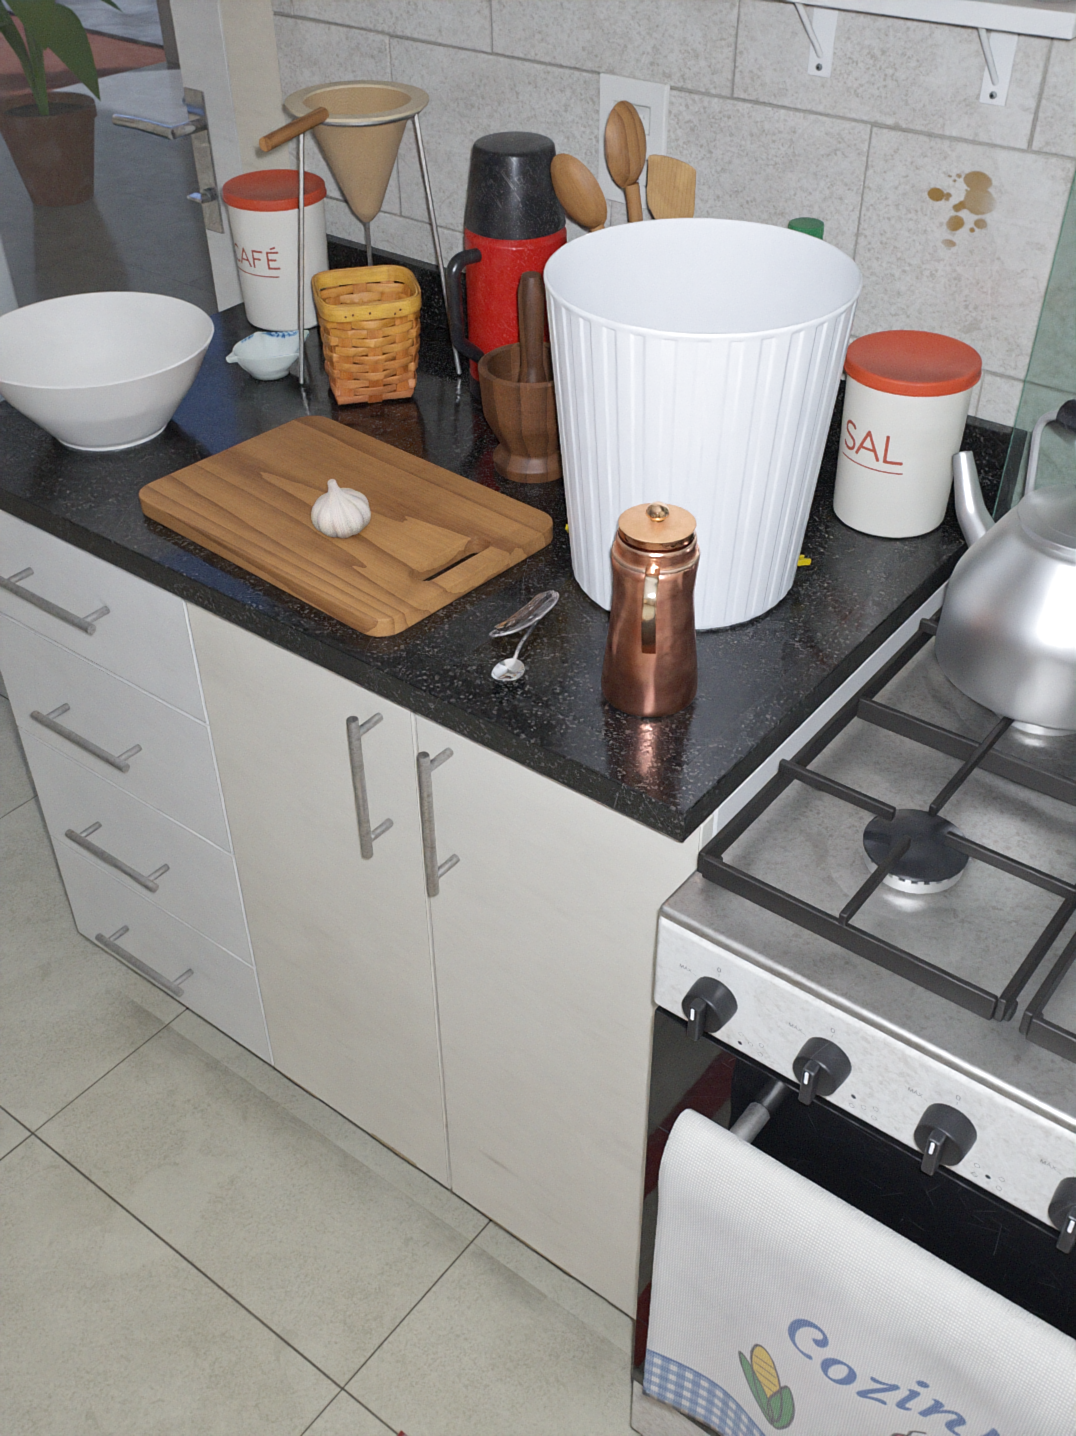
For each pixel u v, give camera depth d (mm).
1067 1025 925
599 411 1123
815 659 1198
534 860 1244
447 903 1370
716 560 1183
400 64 1627
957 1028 923
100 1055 2002
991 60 1205
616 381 1093
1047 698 1082
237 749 1475
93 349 1594
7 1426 1597
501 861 1277
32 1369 1648
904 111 1299
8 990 2099
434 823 1256
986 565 1101
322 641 1226
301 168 1502
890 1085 953
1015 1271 969
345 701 1304
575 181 1359
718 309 1278
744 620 1243
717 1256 1056
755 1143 1083
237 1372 1641
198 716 1491
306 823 1463
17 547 1552
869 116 1322
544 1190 1539
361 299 1615
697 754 1099
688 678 1130
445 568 1317
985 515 1189
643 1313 1333
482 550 1334
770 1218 993
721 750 1103
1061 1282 945
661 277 1264
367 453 1461
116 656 1537
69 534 1405
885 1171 1002
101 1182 1841
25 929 2196
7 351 1532
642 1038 1278
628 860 1162
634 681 1119
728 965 996
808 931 991
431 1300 1708
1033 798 1101
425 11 1570
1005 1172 925
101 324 1593
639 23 1419
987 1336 915
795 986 963
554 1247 1592
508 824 1242
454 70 1585
